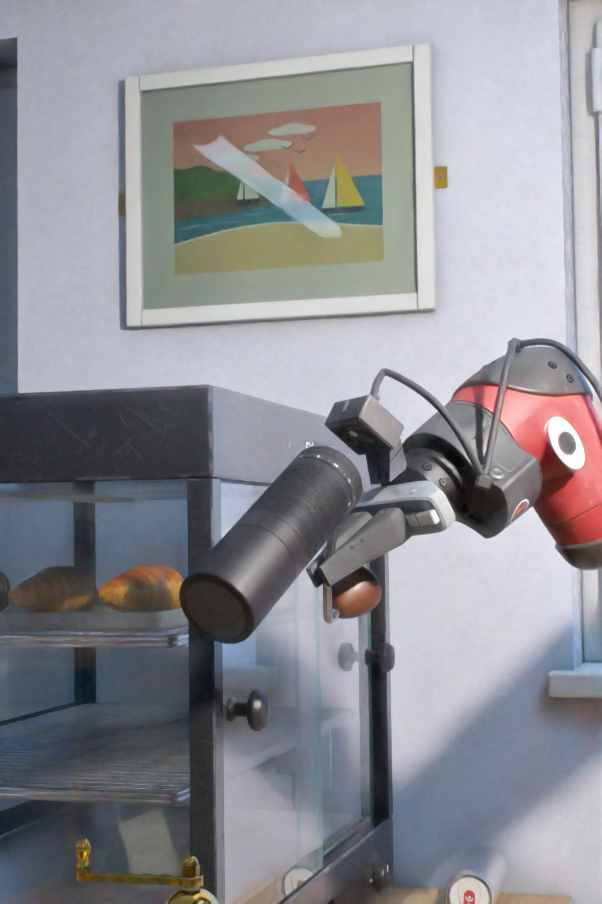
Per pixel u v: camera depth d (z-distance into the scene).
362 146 1.872
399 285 1.848
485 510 1.135
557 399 1.178
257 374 1.907
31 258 2.012
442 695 1.814
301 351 1.891
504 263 1.819
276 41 1.923
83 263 1.989
